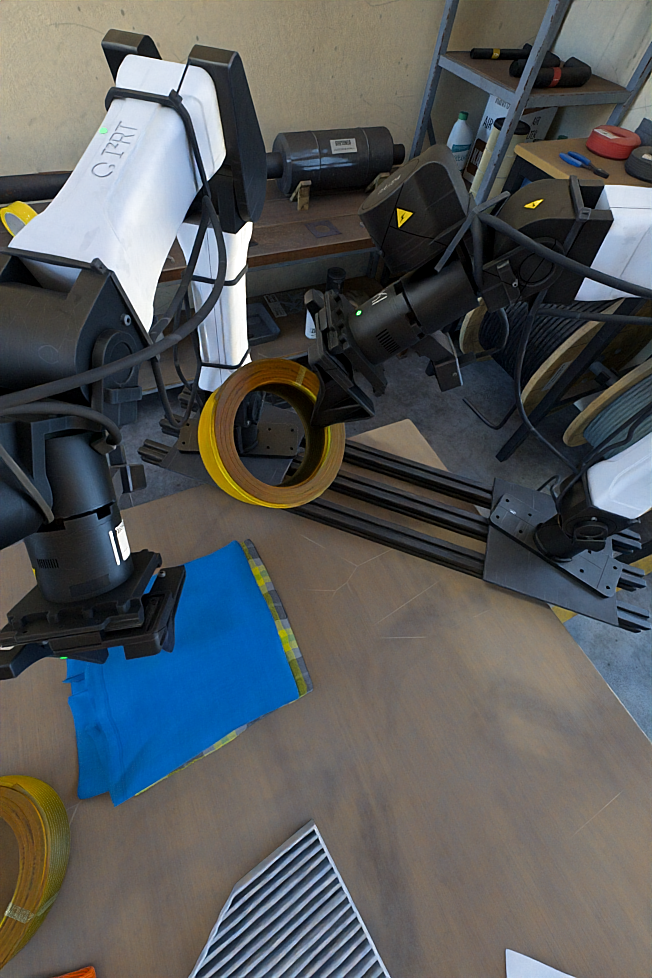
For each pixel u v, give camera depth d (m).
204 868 0.411
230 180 0.326
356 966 0.370
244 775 0.455
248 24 1.200
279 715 0.490
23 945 0.365
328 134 1.350
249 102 0.294
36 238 0.209
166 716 0.463
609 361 1.572
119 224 0.217
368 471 0.698
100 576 0.247
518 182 1.283
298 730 0.483
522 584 0.570
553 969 0.390
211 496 0.645
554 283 0.281
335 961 0.366
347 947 0.373
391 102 1.530
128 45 0.255
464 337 1.713
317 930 0.377
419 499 0.640
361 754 0.476
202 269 0.391
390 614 0.568
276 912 0.379
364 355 0.362
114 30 0.260
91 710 0.464
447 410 1.883
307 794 0.451
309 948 0.376
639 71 1.329
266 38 1.241
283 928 0.381
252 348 1.702
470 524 0.623
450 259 0.307
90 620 0.232
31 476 0.193
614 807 0.469
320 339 0.338
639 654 1.346
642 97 1.382
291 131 1.468
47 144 1.224
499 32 1.495
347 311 0.369
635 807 0.471
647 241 0.250
